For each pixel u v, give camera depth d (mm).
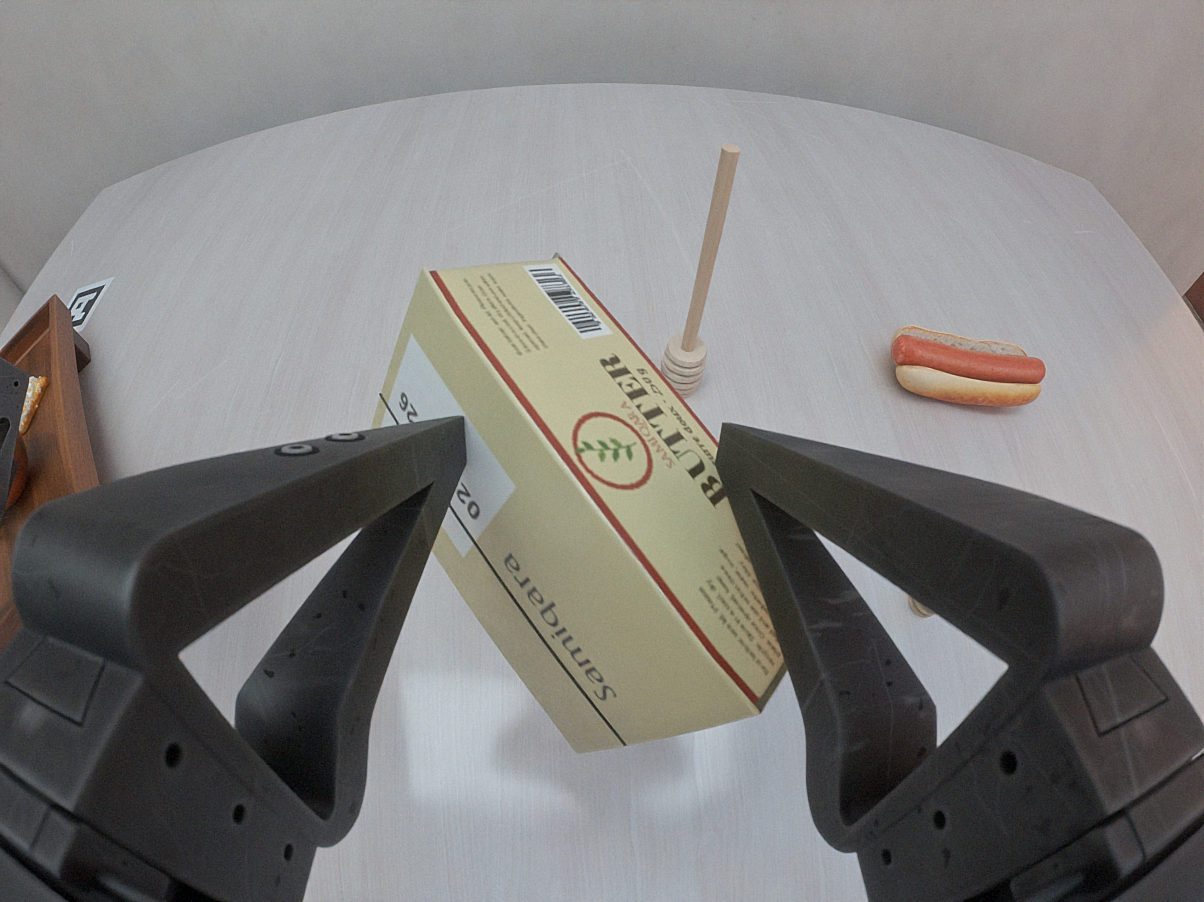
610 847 181
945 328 329
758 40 577
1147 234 753
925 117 654
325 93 603
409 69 596
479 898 167
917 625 227
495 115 469
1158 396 312
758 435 84
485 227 368
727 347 311
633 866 177
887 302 338
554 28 565
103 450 270
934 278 357
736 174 413
